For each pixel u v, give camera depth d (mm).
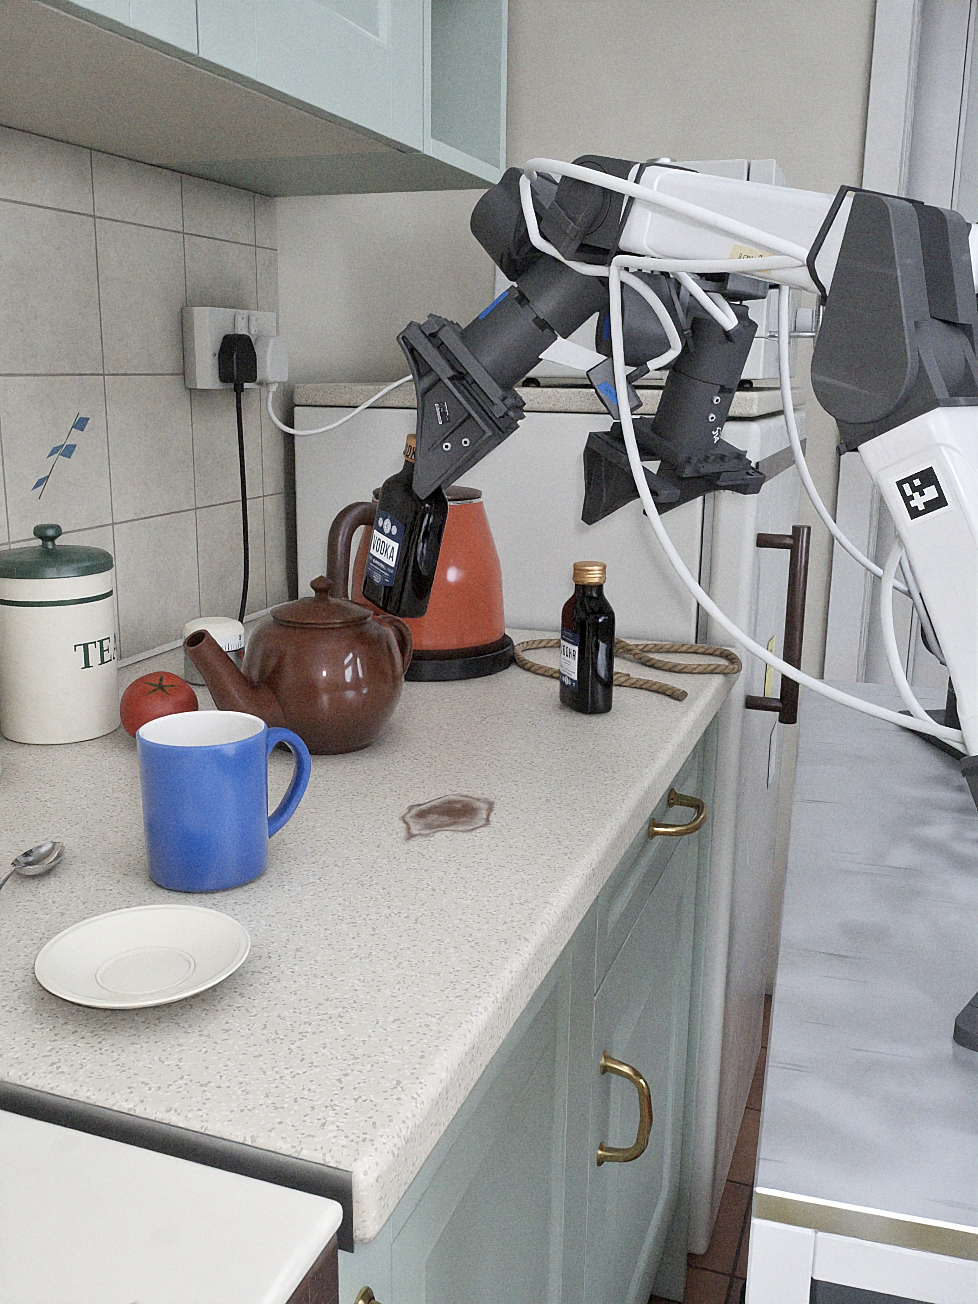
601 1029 1030
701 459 976
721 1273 1662
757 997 1951
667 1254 1598
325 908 717
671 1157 1479
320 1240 460
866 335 673
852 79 2005
